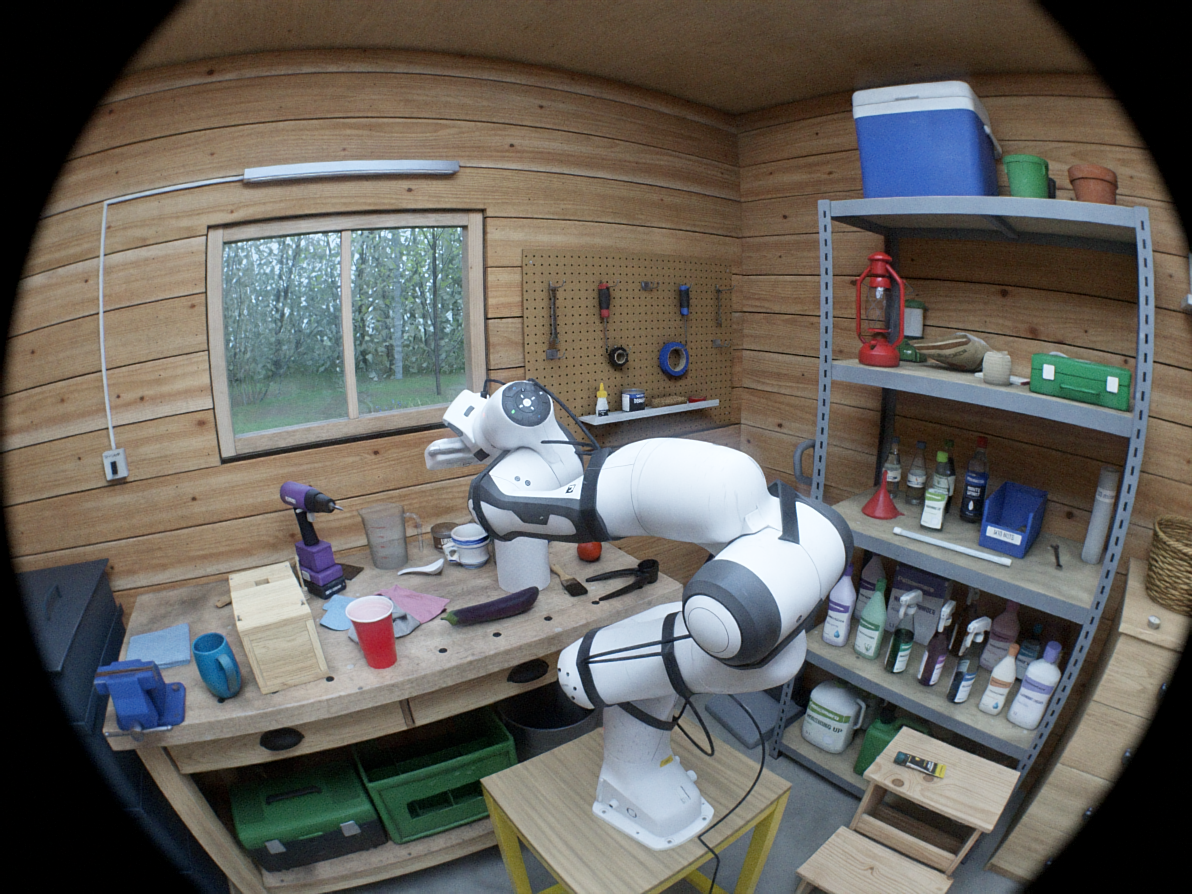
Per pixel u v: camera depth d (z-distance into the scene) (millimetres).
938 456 1274
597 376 1753
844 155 1586
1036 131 995
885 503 1429
